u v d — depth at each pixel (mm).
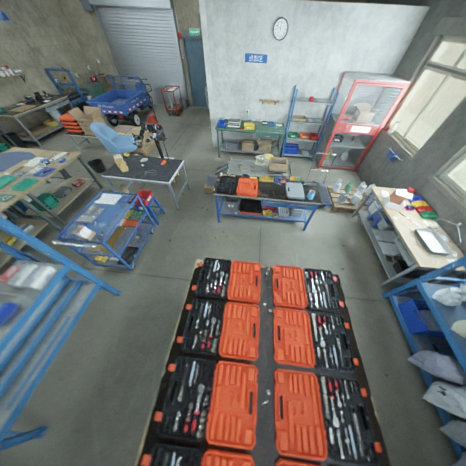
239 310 1645
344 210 3704
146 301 2417
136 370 1947
